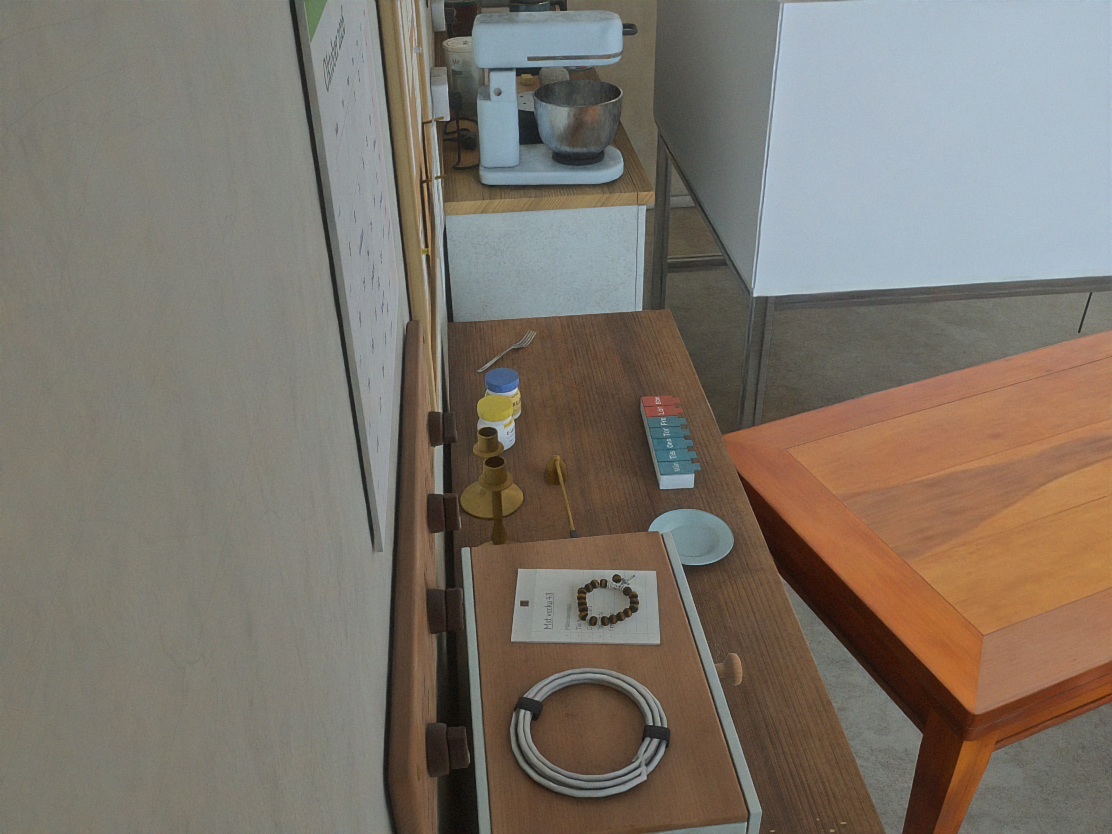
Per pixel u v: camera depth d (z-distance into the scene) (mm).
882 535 1562
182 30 224
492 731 930
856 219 2248
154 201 195
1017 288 2416
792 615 1287
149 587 177
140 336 181
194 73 232
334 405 421
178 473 198
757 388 2495
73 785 140
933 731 1425
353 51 548
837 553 1530
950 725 1324
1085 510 1603
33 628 131
